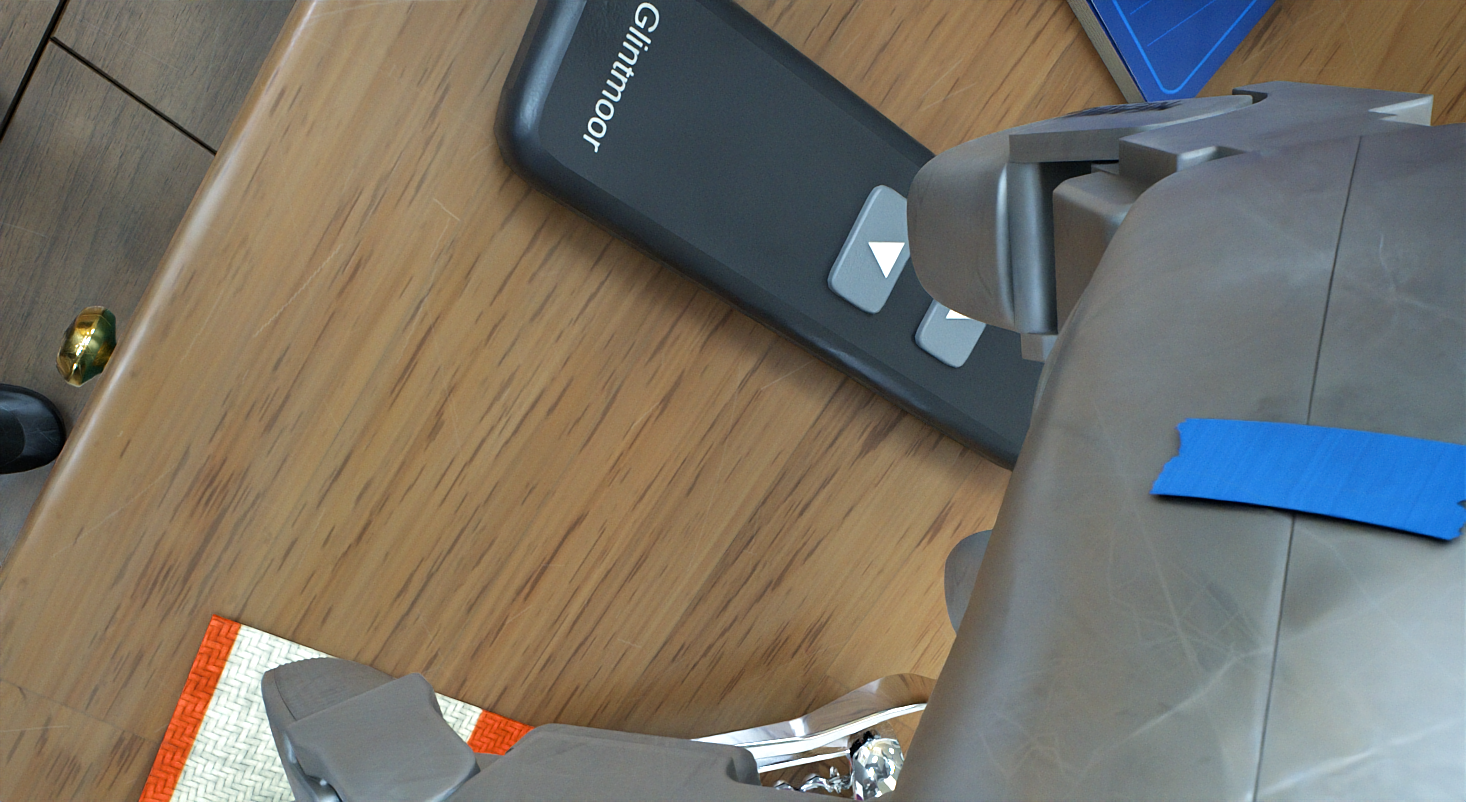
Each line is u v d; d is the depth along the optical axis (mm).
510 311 242
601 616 282
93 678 248
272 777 270
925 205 159
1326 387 57
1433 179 70
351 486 248
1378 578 51
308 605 256
